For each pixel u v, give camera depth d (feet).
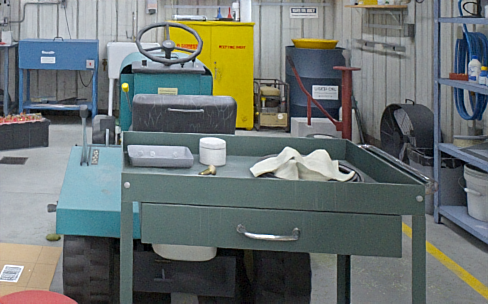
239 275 7.243
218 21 17.921
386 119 13.221
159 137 5.413
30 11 19.662
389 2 13.817
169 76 8.898
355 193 3.909
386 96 14.810
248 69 17.344
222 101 6.354
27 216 10.114
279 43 18.673
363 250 3.904
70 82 19.461
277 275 6.179
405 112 12.645
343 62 16.874
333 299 7.323
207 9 18.961
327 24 18.506
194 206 4.042
